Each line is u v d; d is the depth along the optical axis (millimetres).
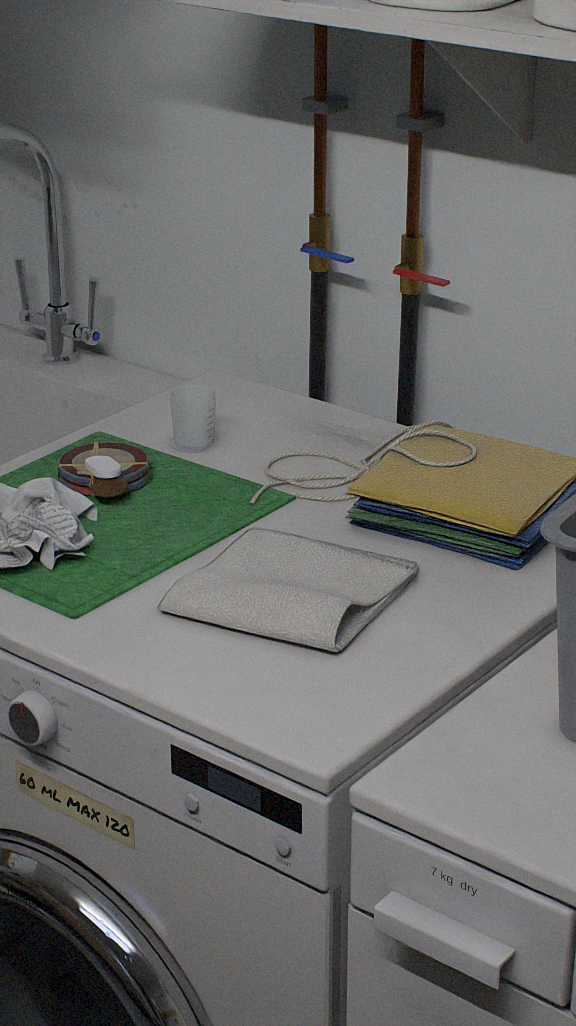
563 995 1395
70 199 2523
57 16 2414
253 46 2220
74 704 1663
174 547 1848
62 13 2406
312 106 2141
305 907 1561
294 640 1661
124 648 1670
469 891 1419
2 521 1849
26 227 2602
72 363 2551
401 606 1741
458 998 1477
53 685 1673
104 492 1919
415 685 1609
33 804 1771
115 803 1684
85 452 2010
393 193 2164
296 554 1807
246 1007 1667
